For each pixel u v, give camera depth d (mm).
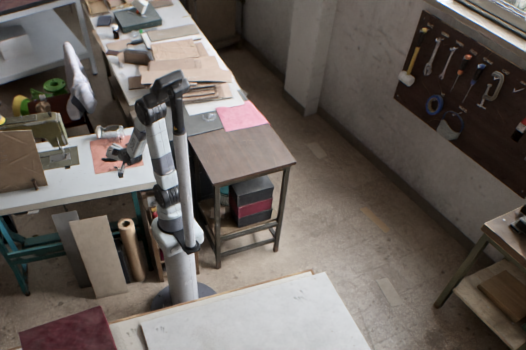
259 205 2768
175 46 3079
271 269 3078
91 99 3120
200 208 2988
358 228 3252
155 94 1509
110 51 3149
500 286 2618
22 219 3400
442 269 3035
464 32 2509
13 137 2128
